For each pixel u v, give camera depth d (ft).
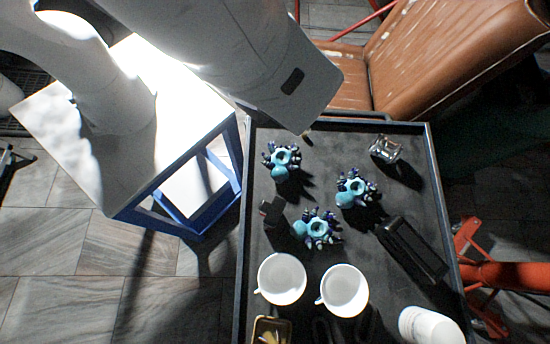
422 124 2.177
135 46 2.291
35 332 3.866
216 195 4.070
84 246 4.299
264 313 1.672
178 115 2.086
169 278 4.218
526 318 4.376
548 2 5.830
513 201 5.086
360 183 1.886
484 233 4.827
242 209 1.834
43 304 3.989
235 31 0.431
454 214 4.915
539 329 4.333
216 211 4.155
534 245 4.812
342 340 1.648
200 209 3.935
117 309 4.024
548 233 4.909
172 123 2.058
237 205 4.703
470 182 4.771
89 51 1.401
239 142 2.688
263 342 1.593
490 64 2.297
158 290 4.148
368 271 1.802
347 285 1.725
